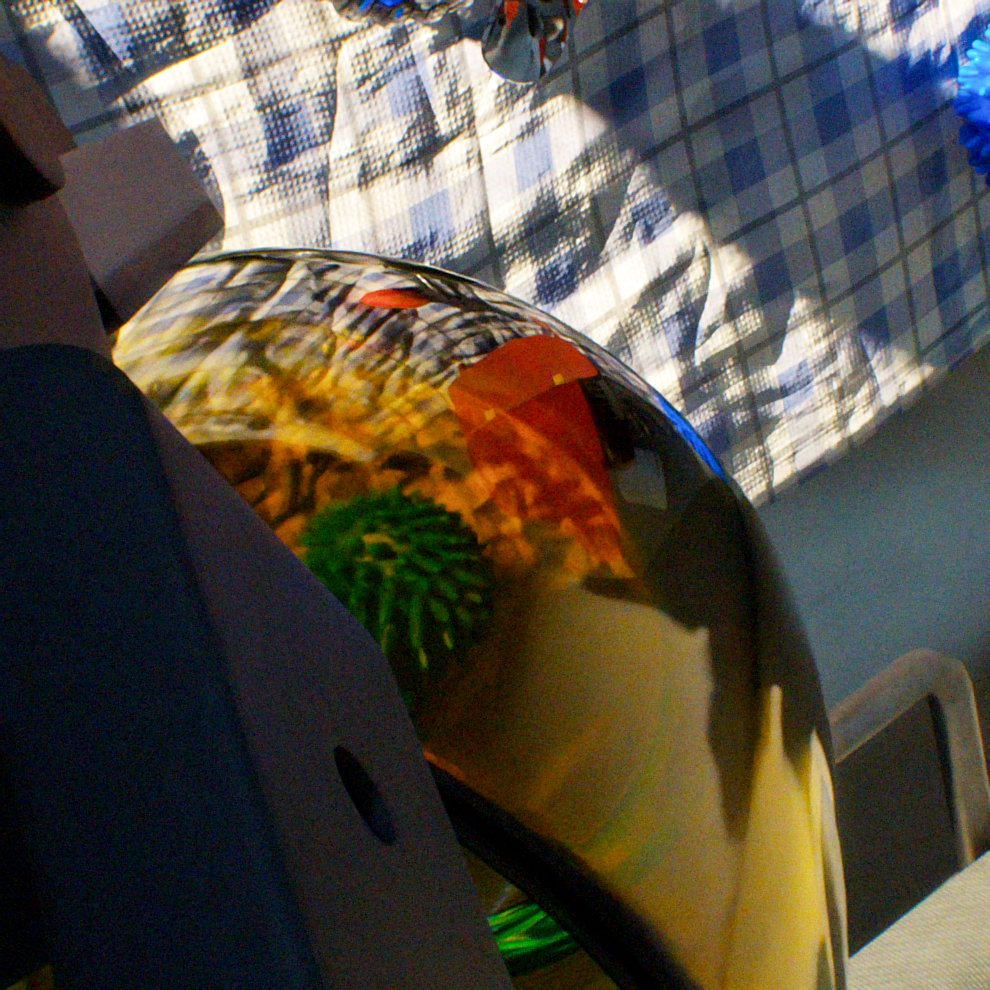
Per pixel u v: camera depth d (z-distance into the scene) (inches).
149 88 17.40
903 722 34.07
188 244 3.67
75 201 3.03
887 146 23.04
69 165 3.13
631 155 20.81
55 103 16.92
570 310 20.84
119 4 17.04
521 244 20.25
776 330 22.69
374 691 1.98
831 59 22.17
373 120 18.85
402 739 1.98
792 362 22.96
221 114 17.88
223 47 17.73
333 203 18.82
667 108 20.94
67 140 3.98
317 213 18.74
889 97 22.86
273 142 18.27
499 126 19.73
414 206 19.37
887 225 23.36
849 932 30.07
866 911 30.36
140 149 3.74
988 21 23.54
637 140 20.81
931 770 32.81
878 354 23.77
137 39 17.22
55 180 2.54
